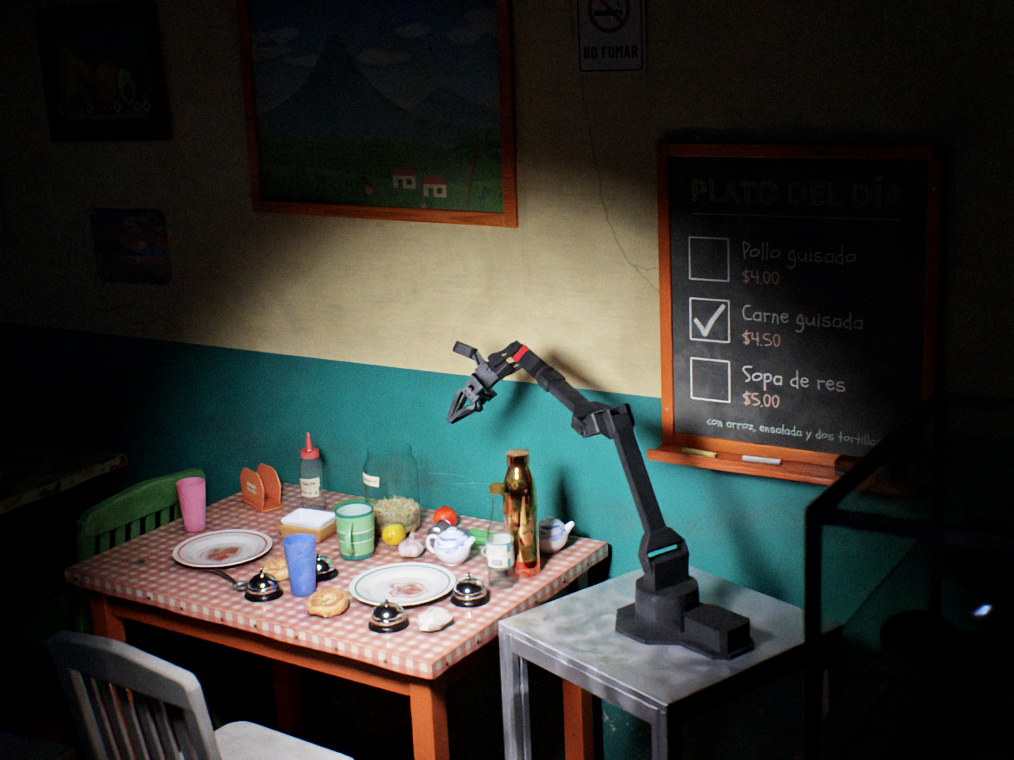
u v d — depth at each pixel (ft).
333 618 9.554
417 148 10.883
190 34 11.893
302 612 9.676
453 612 9.555
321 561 10.221
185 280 12.593
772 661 8.592
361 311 11.577
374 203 11.231
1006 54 8.428
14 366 14.179
